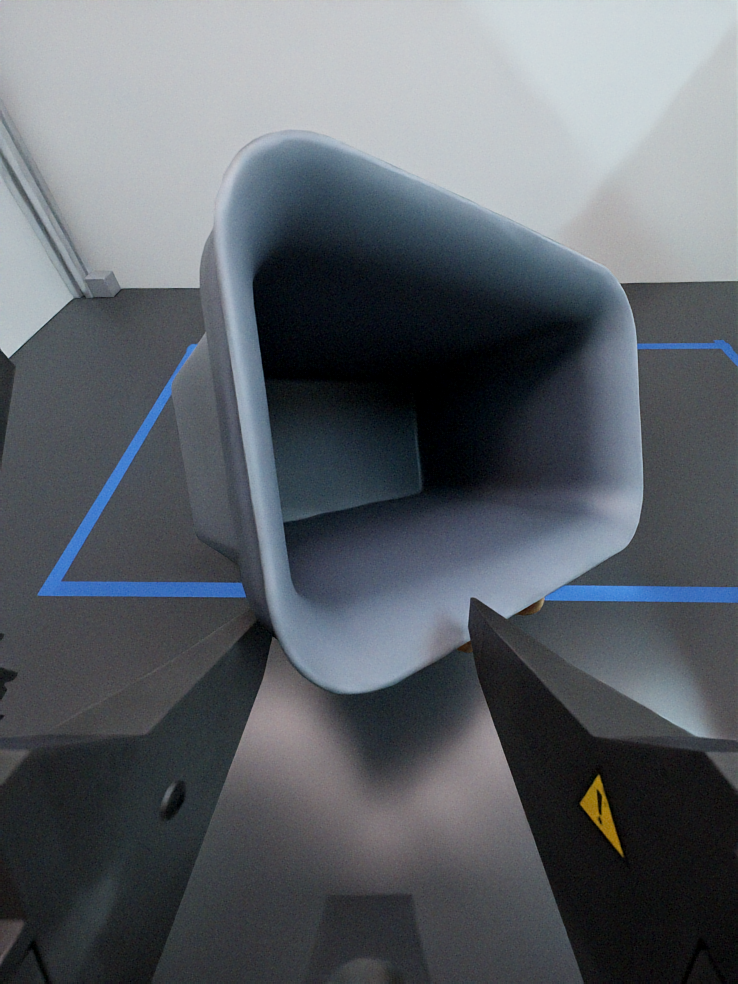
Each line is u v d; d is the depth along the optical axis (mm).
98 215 732
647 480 473
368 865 271
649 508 448
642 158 645
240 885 266
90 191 705
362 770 304
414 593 133
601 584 393
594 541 192
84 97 615
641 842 56
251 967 244
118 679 349
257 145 83
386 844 277
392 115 617
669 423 534
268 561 84
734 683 335
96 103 619
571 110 606
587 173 662
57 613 389
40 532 449
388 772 302
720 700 327
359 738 317
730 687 333
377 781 299
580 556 179
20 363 664
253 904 261
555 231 725
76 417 573
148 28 560
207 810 85
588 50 561
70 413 579
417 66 577
